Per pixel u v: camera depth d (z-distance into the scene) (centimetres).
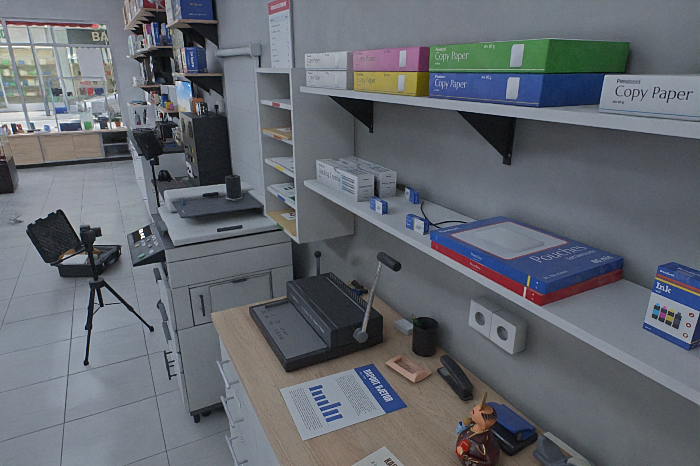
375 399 126.0
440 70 93.2
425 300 153.4
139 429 236.6
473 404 124.3
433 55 94.3
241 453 173.9
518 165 108.8
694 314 65.5
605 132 88.5
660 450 89.4
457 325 140.1
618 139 86.5
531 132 103.9
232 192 235.9
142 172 534.4
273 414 120.7
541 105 74.0
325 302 155.9
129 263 437.0
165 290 216.3
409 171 149.2
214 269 217.7
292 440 112.3
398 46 143.2
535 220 107.0
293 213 210.7
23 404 254.1
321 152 174.3
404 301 165.5
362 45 161.9
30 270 421.9
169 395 261.2
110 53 908.0
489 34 110.0
